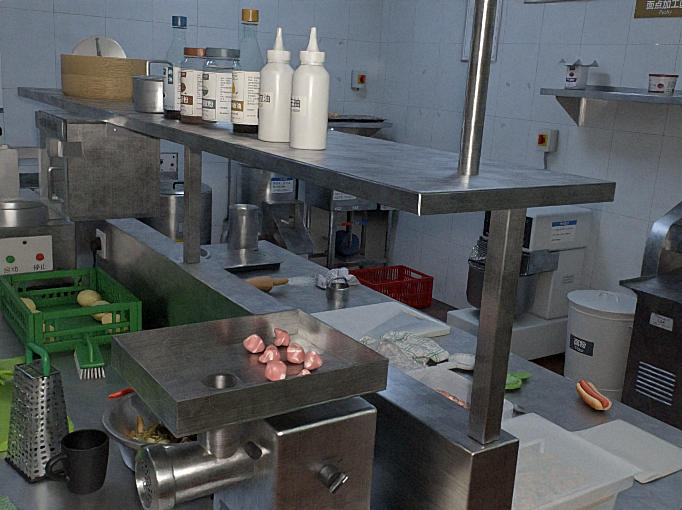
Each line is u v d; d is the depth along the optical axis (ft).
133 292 7.617
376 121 18.448
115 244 7.975
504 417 5.985
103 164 6.689
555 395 6.467
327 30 18.175
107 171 6.723
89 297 7.707
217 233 17.789
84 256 9.005
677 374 11.203
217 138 4.663
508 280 3.532
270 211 16.361
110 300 7.726
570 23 14.250
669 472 5.291
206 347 4.054
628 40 13.275
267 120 4.629
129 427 5.198
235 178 17.719
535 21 14.931
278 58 4.566
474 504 3.709
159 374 3.693
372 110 19.440
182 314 6.568
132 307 6.973
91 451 4.517
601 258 14.093
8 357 6.561
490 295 3.574
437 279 17.992
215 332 4.063
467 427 3.878
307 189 18.547
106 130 6.627
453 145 17.152
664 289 10.751
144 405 5.322
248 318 4.158
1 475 4.762
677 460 5.461
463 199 3.199
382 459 4.240
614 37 13.499
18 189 8.219
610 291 13.991
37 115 7.124
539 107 15.014
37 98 8.320
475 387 3.713
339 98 18.802
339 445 3.726
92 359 6.247
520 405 6.159
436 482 3.860
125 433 5.146
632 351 11.798
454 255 17.426
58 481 4.728
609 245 13.926
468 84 3.593
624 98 12.372
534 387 6.605
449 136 17.238
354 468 3.818
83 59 7.786
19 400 4.743
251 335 4.027
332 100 18.703
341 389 3.542
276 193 16.601
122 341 3.780
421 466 3.952
